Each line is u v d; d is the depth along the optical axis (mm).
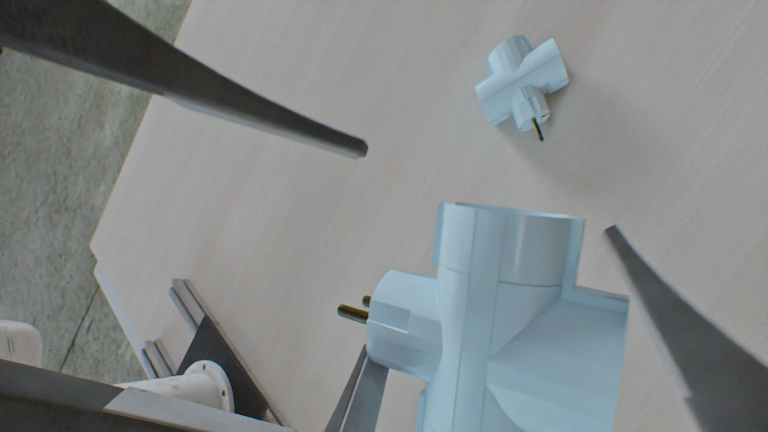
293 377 588
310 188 613
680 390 75
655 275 98
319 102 623
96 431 128
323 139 126
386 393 510
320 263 587
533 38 466
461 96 504
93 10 118
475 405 127
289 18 679
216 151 738
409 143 534
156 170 831
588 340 114
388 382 510
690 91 385
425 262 503
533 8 470
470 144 491
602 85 424
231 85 123
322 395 559
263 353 623
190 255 742
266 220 652
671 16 400
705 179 372
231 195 703
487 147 479
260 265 648
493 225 120
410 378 496
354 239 561
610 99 418
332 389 552
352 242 562
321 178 604
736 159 363
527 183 451
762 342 342
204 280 714
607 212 408
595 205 414
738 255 355
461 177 492
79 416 127
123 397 136
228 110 124
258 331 634
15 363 140
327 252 582
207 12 802
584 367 112
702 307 363
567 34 448
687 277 370
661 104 396
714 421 67
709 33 384
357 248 557
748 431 63
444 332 134
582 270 414
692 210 374
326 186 597
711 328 79
